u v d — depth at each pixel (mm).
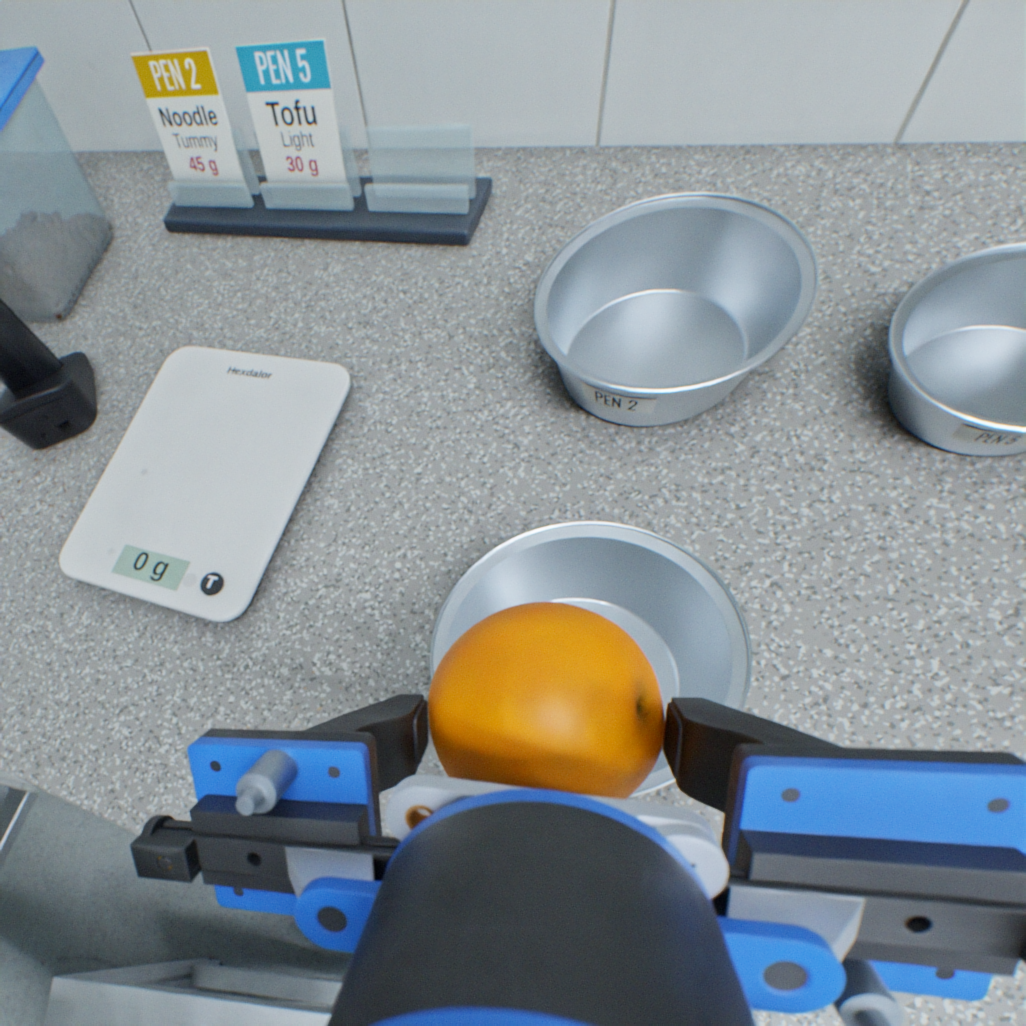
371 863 126
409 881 90
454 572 408
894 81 402
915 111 411
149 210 612
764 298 386
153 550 455
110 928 1370
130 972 971
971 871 99
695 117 457
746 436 387
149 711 435
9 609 497
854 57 400
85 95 622
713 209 387
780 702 336
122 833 1434
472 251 490
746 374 377
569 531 343
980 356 363
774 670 341
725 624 308
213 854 141
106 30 559
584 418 419
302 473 442
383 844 132
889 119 419
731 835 120
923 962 106
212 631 442
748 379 398
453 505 424
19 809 1524
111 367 555
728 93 438
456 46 473
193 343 538
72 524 508
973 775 101
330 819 132
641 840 91
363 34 488
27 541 515
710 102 446
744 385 397
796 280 360
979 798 102
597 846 85
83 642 468
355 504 444
